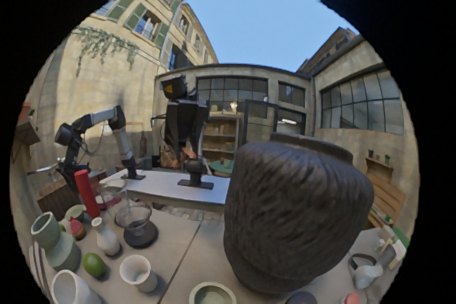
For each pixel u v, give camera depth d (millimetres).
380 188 395
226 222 138
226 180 728
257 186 91
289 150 84
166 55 2739
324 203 52
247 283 121
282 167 73
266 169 83
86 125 216
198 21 2550
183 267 229
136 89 2386
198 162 548
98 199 413
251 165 97
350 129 960
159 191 538
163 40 2083
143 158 3279
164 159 3581
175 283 185
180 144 309
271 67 2029
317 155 73
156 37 1742
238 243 110
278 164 76
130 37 994
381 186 374
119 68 1458
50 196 192
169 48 2638
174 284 182
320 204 54
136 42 1310
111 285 121
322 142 72
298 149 87
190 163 552
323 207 52
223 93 2896
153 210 425
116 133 455
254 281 106
